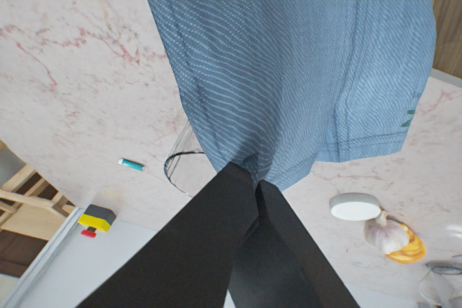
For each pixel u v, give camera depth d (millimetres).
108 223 587
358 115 139
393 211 288
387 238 274
